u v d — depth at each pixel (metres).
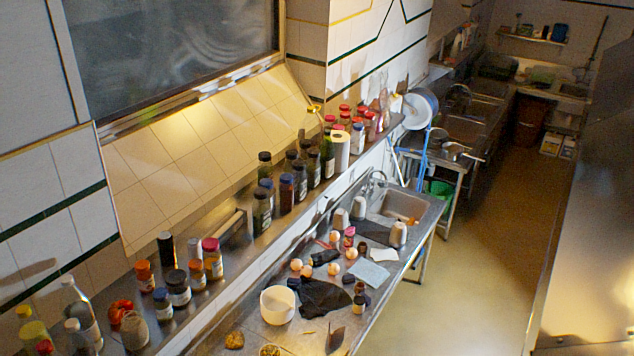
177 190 2.076
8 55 1.222
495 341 3.740
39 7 1.252
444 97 5.243
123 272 1.827
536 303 1.239
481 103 5.670
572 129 6.775
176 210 2.037
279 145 2.612
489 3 6.283
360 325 2.690
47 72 1.326
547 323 0.975
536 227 5.045
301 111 2.846
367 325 2.684
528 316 3.977
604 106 1.920
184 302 1.745
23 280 1.458
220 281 1.874
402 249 3.272
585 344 0.866
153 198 1.985
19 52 1.243
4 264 1.386
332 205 3.558
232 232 2.105
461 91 5.901
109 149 1.931
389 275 3.042
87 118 1.478
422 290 4.175
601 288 0.973
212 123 2.346
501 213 5.235
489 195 5.534
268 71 2.773
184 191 2.098
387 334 3.747
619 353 0.804
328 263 3.117
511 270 4.452
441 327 3.833
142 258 1.897
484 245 4.747
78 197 1.537
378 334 3.743
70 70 1.379
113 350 1.582
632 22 5.846
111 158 1.923
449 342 3.710
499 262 4.540
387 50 3.550
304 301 2.816
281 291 2.740
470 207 5.306
